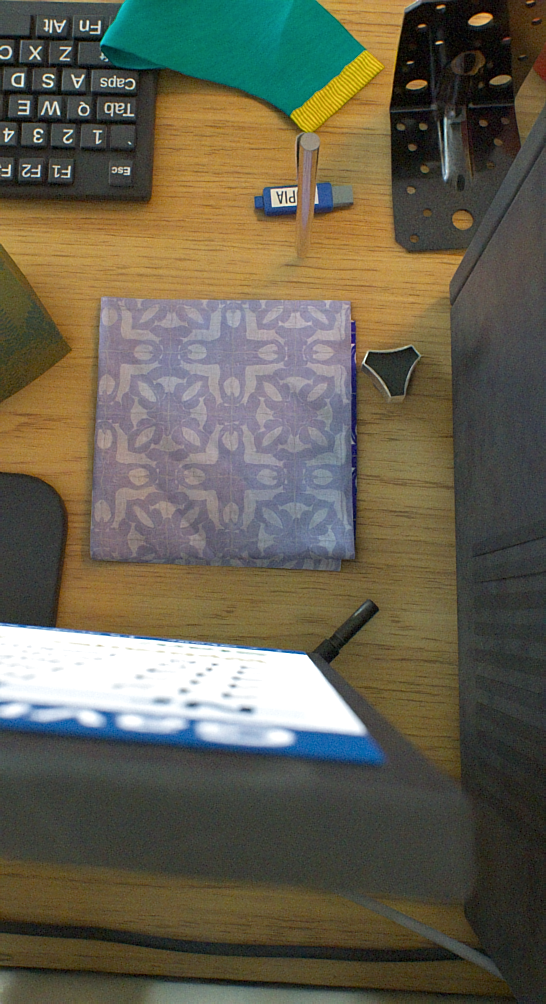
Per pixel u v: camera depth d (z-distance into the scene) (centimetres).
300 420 55.3
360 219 57.7
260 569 54.4
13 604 52.9
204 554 54.0
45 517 53.7
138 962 51.2
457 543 52.9
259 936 51.4
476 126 58.3
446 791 9.5
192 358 55.9
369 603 52.3
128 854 9.2
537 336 37.0
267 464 54.9
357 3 59.9
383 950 50.9
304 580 54.4
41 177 56.1
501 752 42.1
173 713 13.0
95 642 30.5
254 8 59.6
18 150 56.8
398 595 54.2
